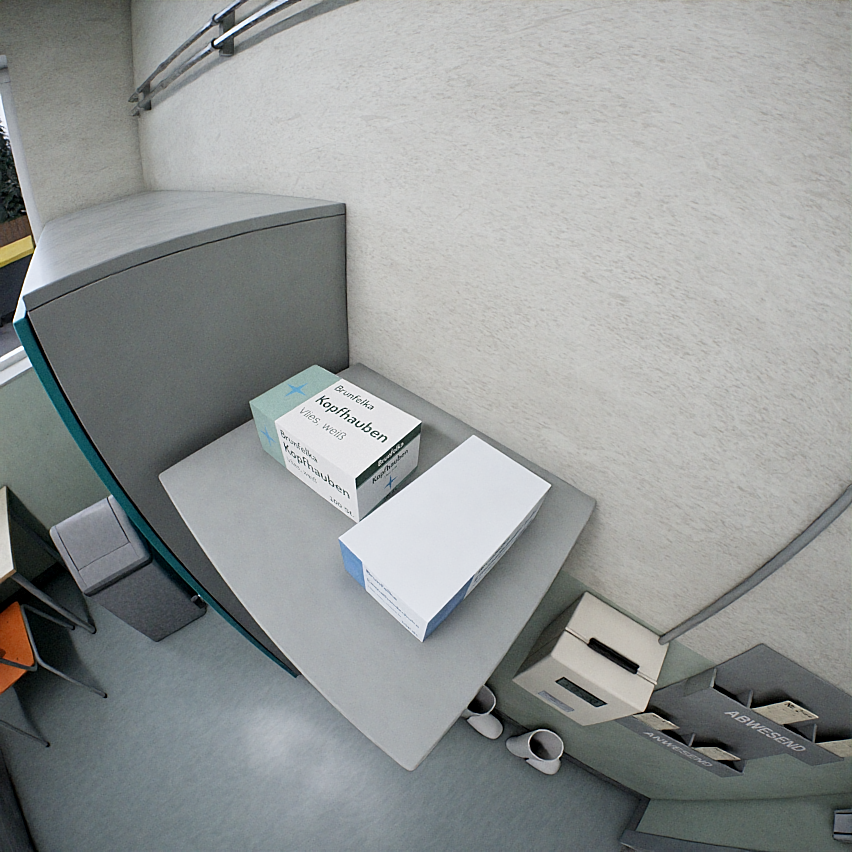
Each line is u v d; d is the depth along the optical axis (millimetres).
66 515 1448
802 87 129
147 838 671
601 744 920
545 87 270
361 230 531
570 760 1186
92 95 719
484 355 507
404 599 301
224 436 518
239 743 1128
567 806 1026
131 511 458
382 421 444
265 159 583
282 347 573
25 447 1143
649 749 749
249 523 413
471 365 531
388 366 655
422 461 523
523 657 903
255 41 426
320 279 564
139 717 1074
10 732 729
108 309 318
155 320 376
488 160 355
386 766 1164
